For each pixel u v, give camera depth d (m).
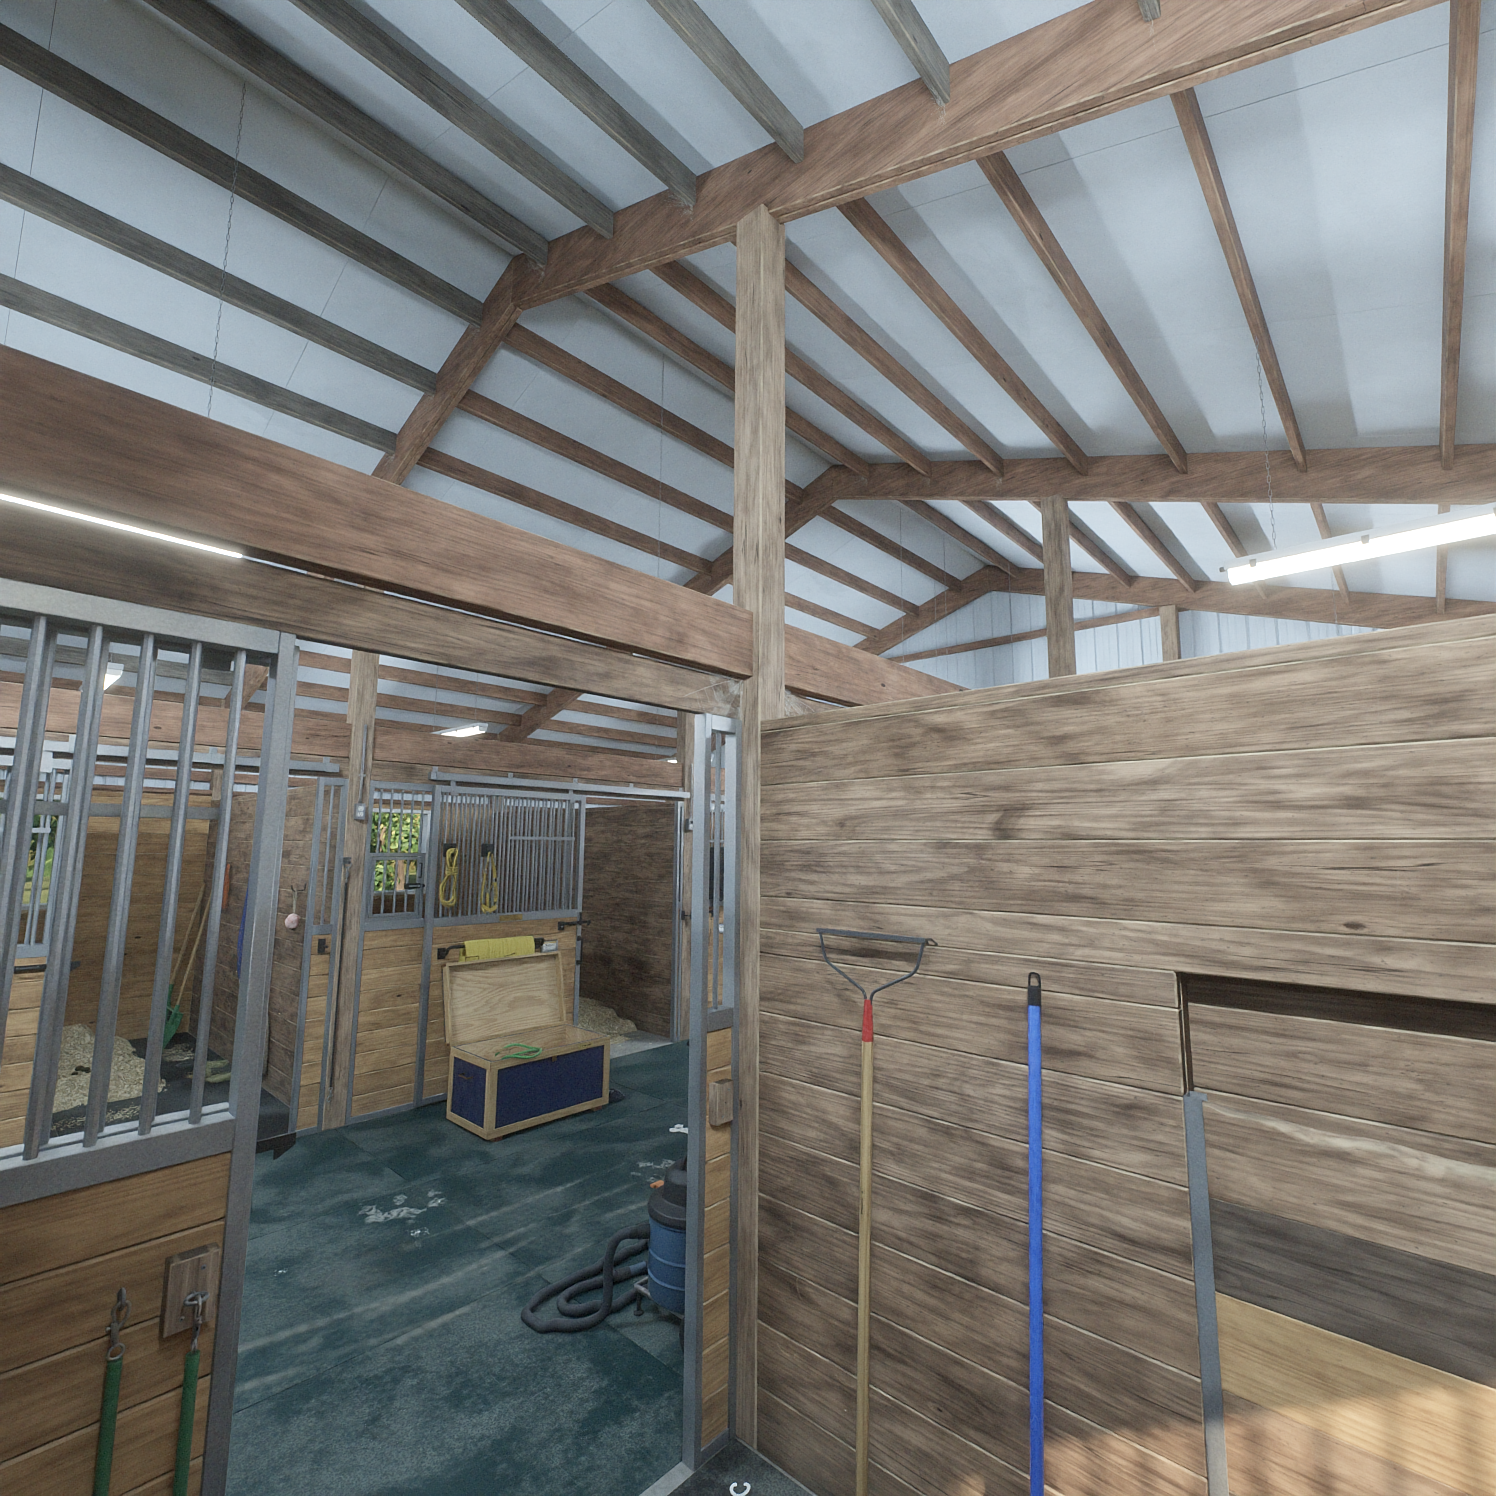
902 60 2.363
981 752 1.993
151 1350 1.321
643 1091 5.573
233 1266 1.411
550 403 5.235
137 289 3.953
